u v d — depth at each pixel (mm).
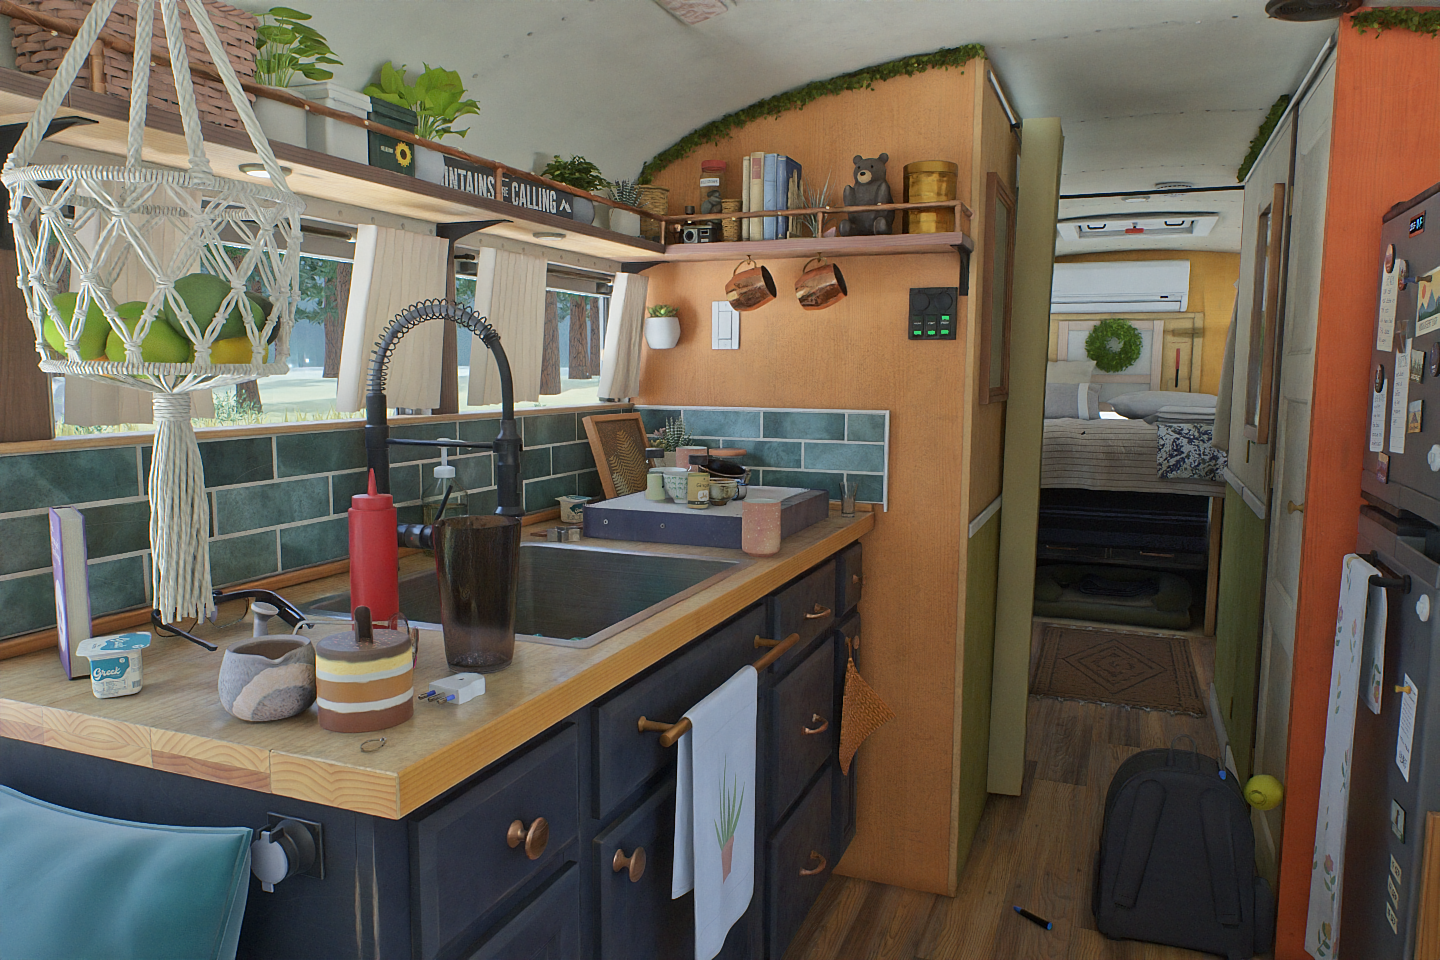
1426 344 1573
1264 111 2691
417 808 909
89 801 989
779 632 1795
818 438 2376
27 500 1159
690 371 2494
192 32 1299
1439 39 1862
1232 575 3315
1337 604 2019
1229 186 3588
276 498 1499
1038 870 2509
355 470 1651
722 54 2014
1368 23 1881
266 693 919
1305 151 2363
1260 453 2776
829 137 2304
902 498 2327
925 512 2311
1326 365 1983
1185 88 2519
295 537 1537
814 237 2215
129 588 1283
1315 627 2037
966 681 2403
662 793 1365
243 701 917
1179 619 4831
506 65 1784
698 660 1452
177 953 808
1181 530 4676
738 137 2385
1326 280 1968
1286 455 2436
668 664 1372
